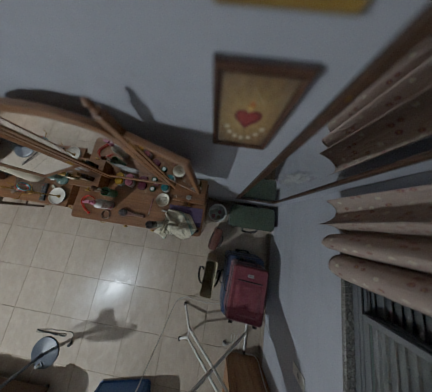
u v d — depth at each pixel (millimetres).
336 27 191
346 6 161
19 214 1812
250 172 739
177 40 232
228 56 237
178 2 191
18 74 349
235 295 1182
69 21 230
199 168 796
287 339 1079
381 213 532
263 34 209
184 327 1543
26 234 1762
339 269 629
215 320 1552
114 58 276
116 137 414
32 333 1552
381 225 476
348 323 656
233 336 1520
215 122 380
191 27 214
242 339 1514
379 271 498
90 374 1472
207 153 605
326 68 239
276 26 199
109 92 361
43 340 1521
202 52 244
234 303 1169
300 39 208
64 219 1792
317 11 169
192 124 434
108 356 1501
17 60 312
